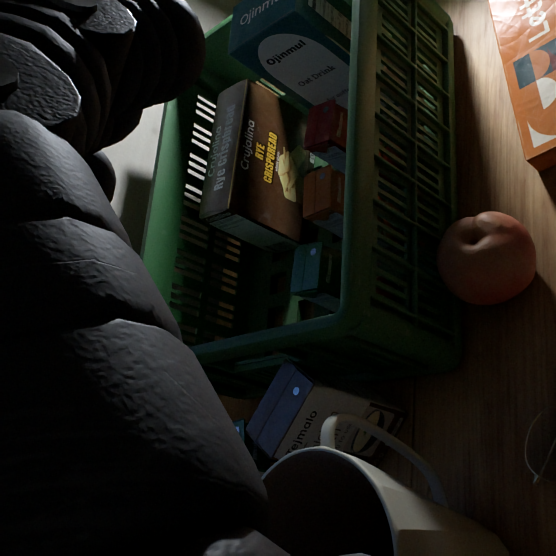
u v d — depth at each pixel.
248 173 0.754
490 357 0.602
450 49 0.727
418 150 0.646
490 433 0.580
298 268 0.618
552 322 0.572
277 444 0.565
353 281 0.518
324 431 0.483
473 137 0.693
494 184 0.657
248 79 0.784
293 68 0.693
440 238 0.626
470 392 0.605
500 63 0.698
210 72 0.860
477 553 0.484
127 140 0.893
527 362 0.576
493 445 0.574
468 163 0.687
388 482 0.434
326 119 0.659
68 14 0.057
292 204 0.797
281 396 0.579
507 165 0.653
